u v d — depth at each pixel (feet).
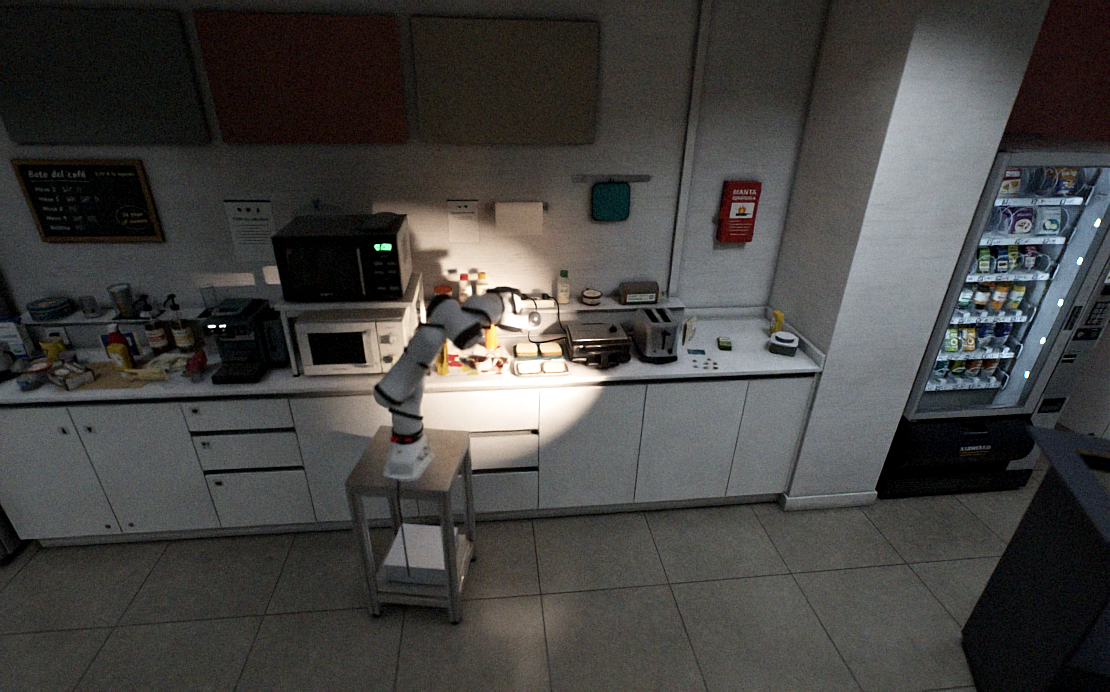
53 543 8.962
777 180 9.434
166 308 9.215
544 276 9.758
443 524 7.032
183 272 9.049
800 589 8.540
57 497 8.409
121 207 8.474
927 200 7.681
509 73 8.158
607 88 8.502
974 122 7.261
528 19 7.977
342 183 8.703
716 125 8.921
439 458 7.344
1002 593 6.936
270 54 7.725
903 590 8.545
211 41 7.583
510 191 9.040
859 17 7.650
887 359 8.825
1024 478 10.480
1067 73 10.130
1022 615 6.448
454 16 7.861
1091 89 10.310
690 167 9.097
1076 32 9.822
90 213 8.465
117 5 7.391
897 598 8.413
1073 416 11.842
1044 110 10.392
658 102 8.671
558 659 7.462
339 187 8.724
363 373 8.360
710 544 9.326
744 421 9.171
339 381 8.138
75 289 8.985
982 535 9.593
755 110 8.881
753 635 7.826
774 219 9.742
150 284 9.078
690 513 9.973
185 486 8.567
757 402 9.025
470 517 8.480
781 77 8.699
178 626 7.776
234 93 7.889
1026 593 6.449
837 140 8.224
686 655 7.542
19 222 8.449
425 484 6.886
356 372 8.238
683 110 8.764
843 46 8.010
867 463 9.796
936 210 7.763
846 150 8.027
